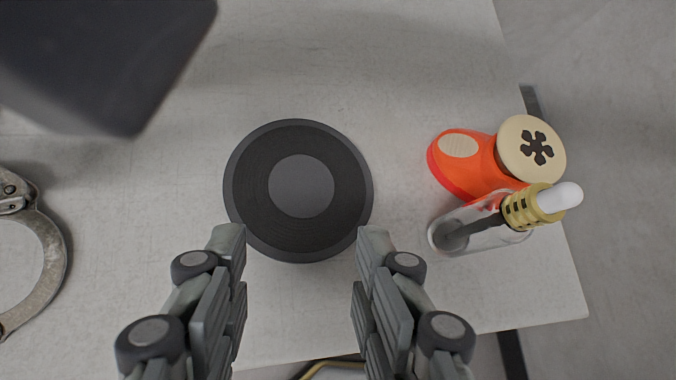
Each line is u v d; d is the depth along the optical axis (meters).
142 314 0.188
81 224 0.196
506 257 0.251
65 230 0.193
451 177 0.245
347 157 0.237
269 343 0.198
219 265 0.121
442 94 0.288
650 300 0.718
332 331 0.208
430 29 0.310
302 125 0.238
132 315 0.187
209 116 0.235
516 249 0.255
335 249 0.215
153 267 0.197
